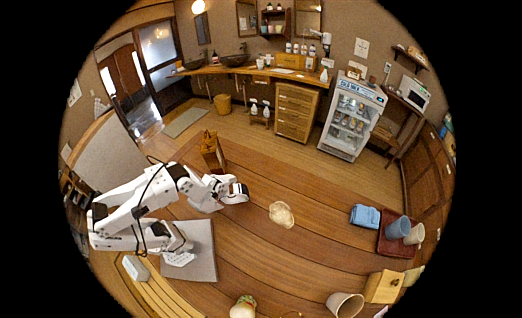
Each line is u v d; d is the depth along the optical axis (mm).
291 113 1273
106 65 1574
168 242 165
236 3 848
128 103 3214
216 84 2130
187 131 1817
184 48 1744
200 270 224
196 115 2087
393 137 1063
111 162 696
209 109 2197
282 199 356
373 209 271
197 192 177
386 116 1030
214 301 181
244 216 330
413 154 873
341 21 621
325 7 573
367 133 933
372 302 90
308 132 1321
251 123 1784
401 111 845
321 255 248
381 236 234
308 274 221
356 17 485
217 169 369
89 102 707
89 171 448
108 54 1298
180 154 486
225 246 279
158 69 1651
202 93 2485
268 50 1297
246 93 1982
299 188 374
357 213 274
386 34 410
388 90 721
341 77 773
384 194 999
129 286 437
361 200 325
